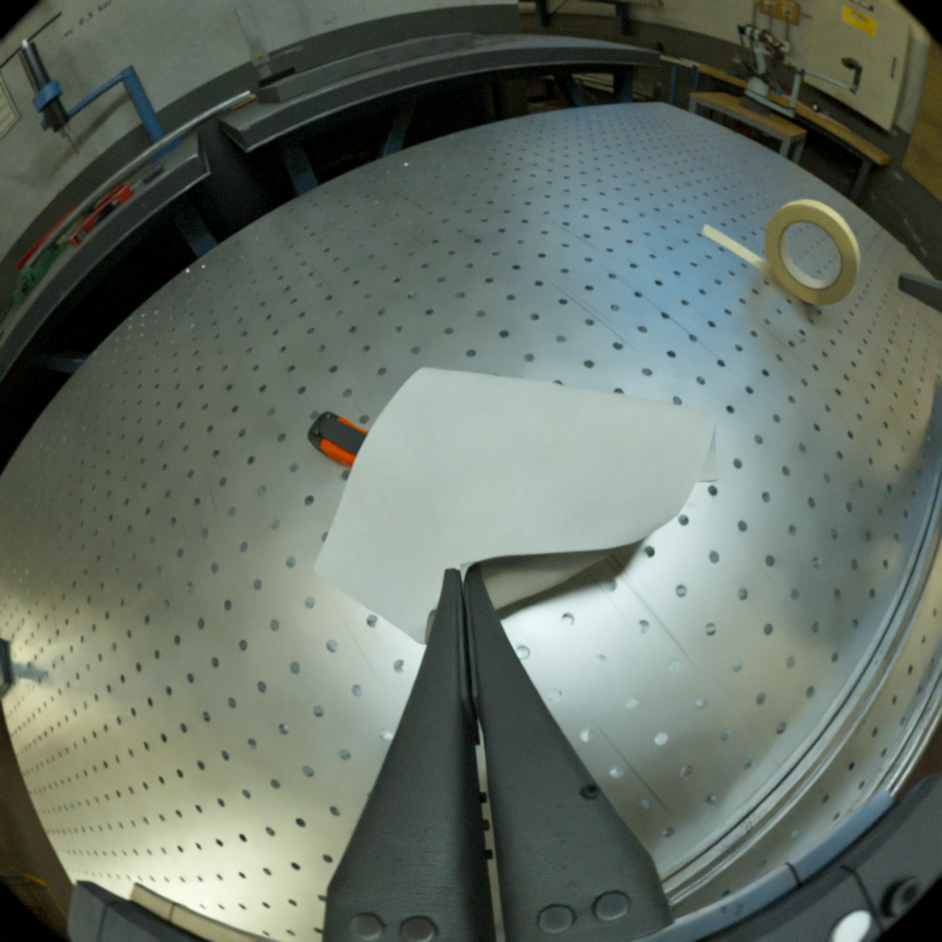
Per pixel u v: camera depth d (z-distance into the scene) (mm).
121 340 335
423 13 656
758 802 97
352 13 569
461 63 435
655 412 169
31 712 143
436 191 342
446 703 64
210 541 203
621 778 127
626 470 161
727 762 118
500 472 173
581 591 169
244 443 230
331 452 198
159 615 184
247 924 82
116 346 332
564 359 225
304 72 405
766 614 147
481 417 182
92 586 198
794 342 213
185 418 250
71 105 280
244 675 166
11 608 196
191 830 118
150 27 257
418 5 621
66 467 261
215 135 702
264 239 356
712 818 105
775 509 168
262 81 457
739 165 354
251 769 141
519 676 69
